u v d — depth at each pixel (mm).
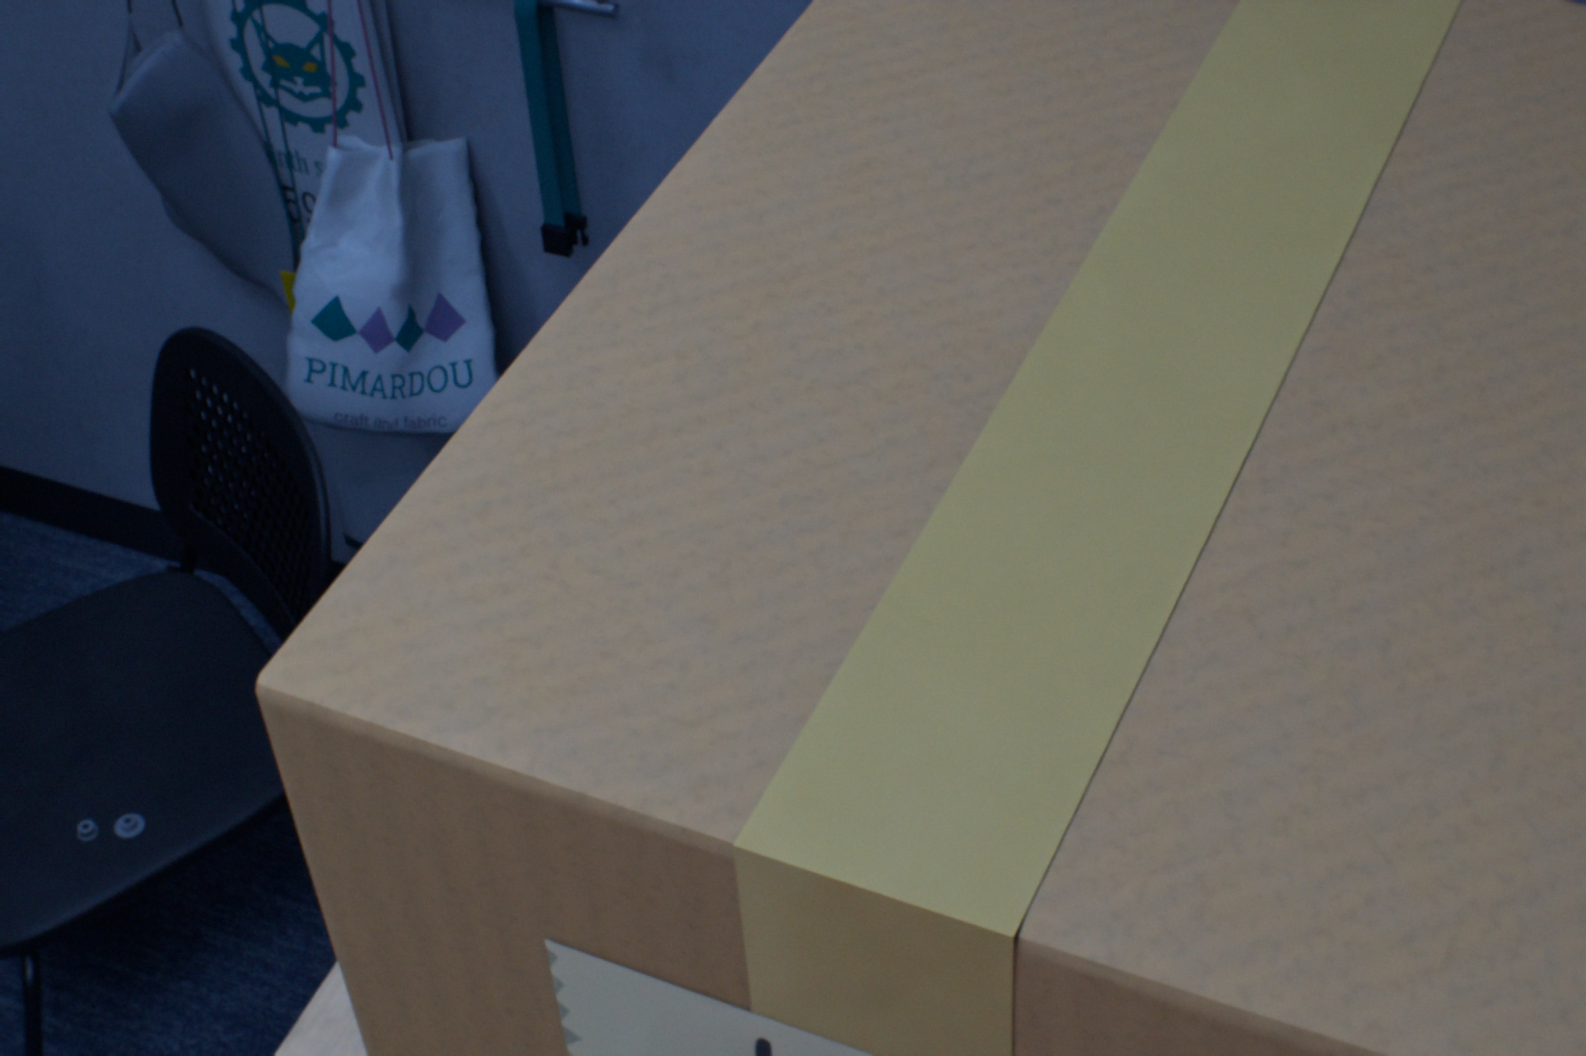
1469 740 404
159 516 3471
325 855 455
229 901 3078
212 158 2770
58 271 3202
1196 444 459
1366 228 505
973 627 428
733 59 2526
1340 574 433
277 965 3002
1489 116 532
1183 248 502
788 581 439
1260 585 432
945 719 413
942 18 570
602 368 484
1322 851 389
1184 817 395
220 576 3506
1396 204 511
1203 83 545
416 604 439
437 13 2645
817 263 505
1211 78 547
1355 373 472
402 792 429
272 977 2989
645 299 499
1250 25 562
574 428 471
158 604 2809
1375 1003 367
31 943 2481
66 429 3429
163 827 2567
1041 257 503
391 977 475
